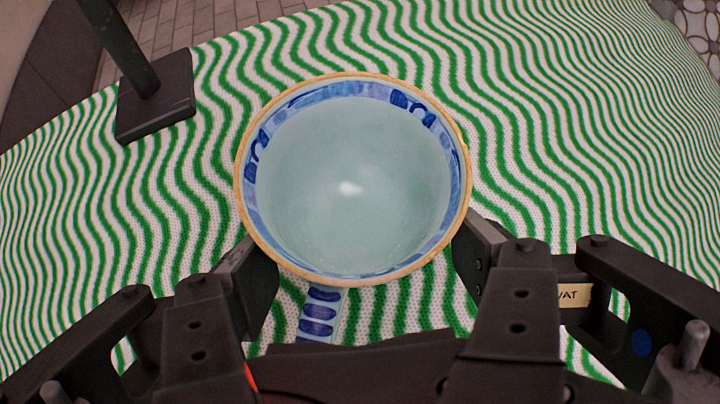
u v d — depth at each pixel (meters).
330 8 0.239
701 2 0.223
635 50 0.246
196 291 0.071
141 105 0.189
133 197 0.178
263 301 0.101
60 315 0.145
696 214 0.180
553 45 0.234
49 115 0.829
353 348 0.052
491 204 0.180
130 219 0.172
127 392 0.054
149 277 0.160
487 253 0.083
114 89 0.211
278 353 0.052
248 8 1.316
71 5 0.943
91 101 0.207
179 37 1.257
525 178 0.187
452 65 0.218
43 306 0.146
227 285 0.084
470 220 0.102
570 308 0.069
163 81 0.197
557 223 0.177
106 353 0.051
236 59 0.218
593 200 0.182
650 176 0.191
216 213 0.175
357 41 0.224
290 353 0.051
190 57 0.212
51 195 0.176
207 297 0.068
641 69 0.235
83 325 0.053
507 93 0.210
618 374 0.052
